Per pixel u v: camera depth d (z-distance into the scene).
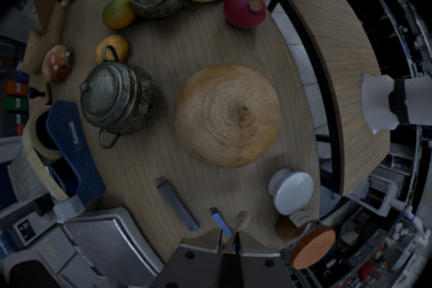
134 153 0.228
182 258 0.066
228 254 0.073
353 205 1.370
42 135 0.119
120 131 0.165
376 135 0.244
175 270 0.054
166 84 0.216
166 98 0.219
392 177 0.826
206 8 0.196
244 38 0.209
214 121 0.126
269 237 0.267
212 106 0.124
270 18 0.203
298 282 1.095
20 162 1.018
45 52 0.147
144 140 0.226
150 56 0.207
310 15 0.193
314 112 1.143
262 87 0.129
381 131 0.244
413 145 0.571
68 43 0.180
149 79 0.170
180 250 0.074
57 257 0.707
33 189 1.104
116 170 0.231
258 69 0.218
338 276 0.737
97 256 0.204
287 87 0.225
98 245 0.199
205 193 0.244
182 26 0.201
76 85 0.202
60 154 0.156
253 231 0.261
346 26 0.195
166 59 0.209
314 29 0.200
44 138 0.123
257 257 0.070
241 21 0.170
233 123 0.123
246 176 0.243
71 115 0.189
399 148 0.773
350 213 1.389
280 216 0.260
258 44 0.212
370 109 0.205
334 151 0.278
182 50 0.208
